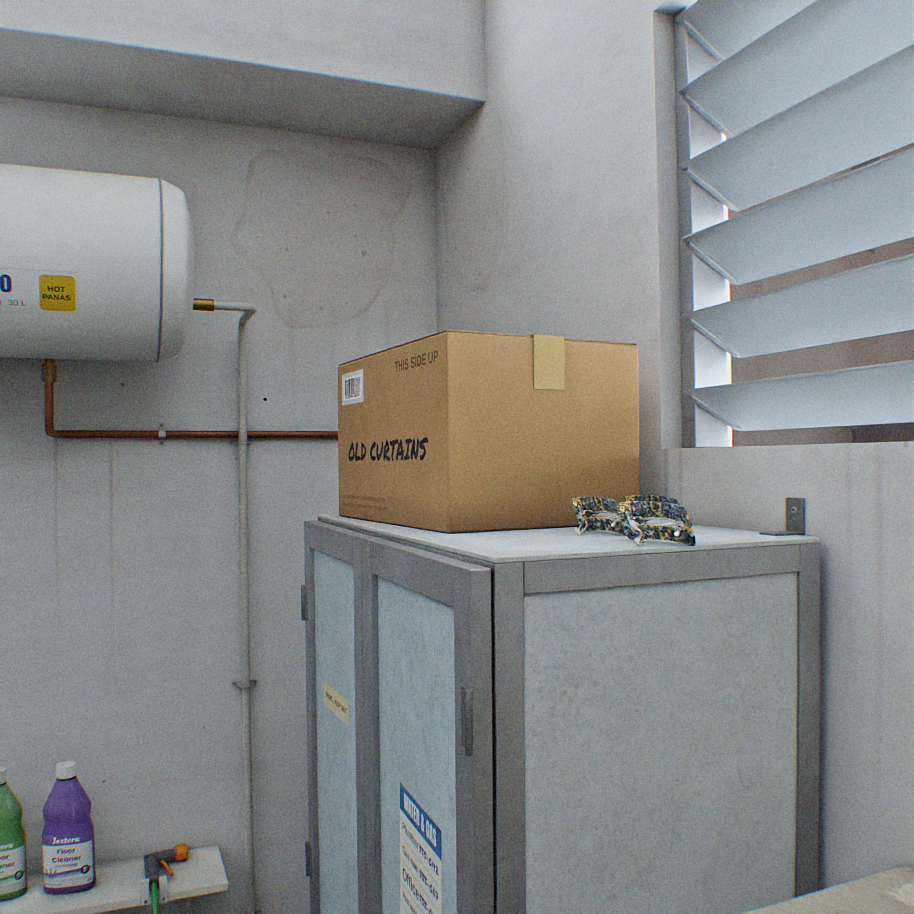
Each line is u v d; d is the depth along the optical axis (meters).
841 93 0.921
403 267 2.011
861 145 0.980
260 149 1.883
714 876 0.862
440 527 1.031
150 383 1.791
